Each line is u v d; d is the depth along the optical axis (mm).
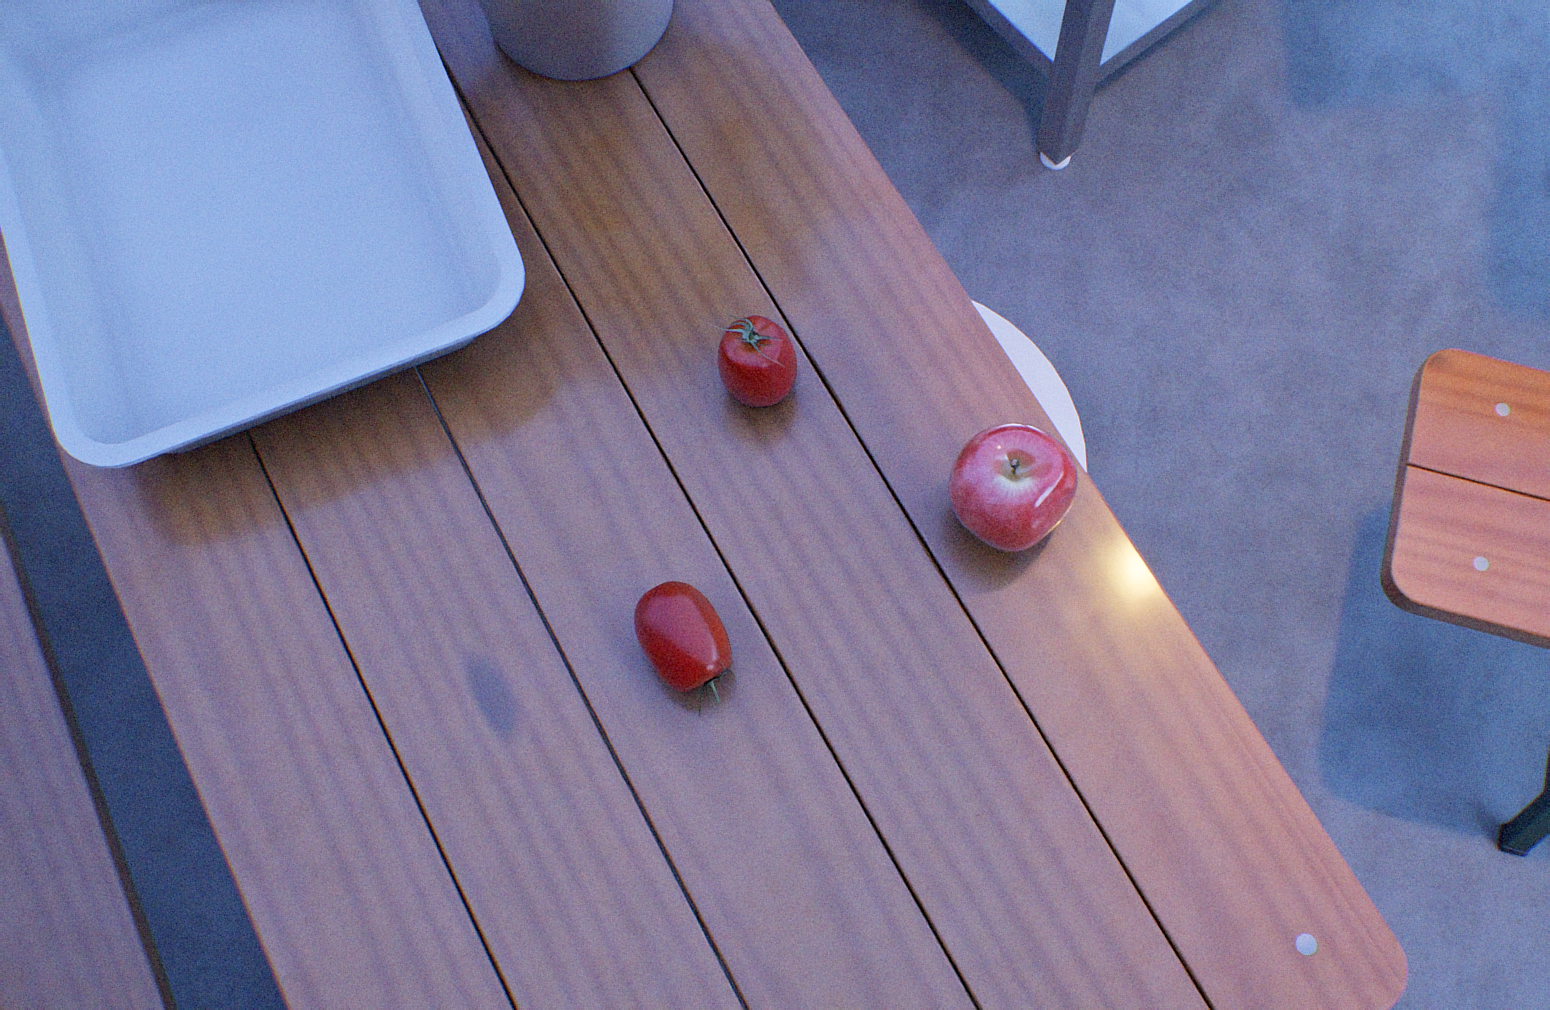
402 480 1078
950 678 1023
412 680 1028
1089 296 1993
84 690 1826
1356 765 1775
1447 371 1429
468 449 1086
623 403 1097
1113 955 959
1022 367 1297
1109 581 1045
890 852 986
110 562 1060
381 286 1128
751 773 1003
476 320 1037
